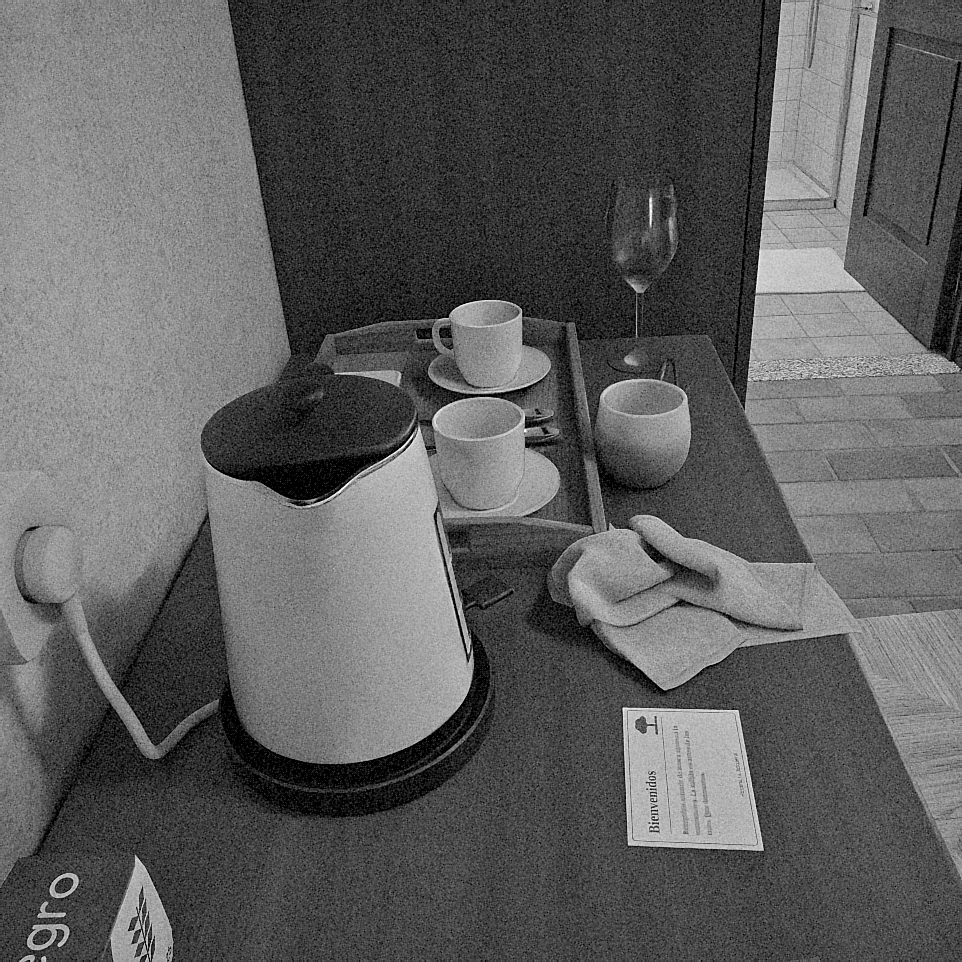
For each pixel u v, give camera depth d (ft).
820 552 6.459
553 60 3.300
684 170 3.487
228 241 3.173
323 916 1.579
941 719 3.201
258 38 3.292
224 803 1.804
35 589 1.518
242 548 1.570
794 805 1.711
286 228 3.656
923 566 6.244
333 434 1.555
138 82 2.458
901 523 6.690
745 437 2.915
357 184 3.556
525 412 3.053
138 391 2.399
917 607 5.887
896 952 1.453
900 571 6.215
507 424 2.608
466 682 1.864
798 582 2.230
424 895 1.602
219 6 3.152
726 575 2.138
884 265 10.102
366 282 3.764
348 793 1.721
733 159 3.459
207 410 2.909
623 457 2.592
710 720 1.904
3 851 1.709
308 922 1.571
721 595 2.112
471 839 1.696
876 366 8.956
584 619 2.107
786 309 10.369
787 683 1.983
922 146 9.046
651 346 3.574
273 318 3.704
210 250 2.988
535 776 1.813
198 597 2.384
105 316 2.224
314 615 1.580
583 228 3.618
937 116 8.695
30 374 1.877
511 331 3.112
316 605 1.571
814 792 1.733
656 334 3.841
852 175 12.945
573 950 1.497
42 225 1.942
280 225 3.651
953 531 6.563
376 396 1.668
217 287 3.044
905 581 6.120
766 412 8.293
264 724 1.746
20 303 1.848
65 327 2.028
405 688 1.705
